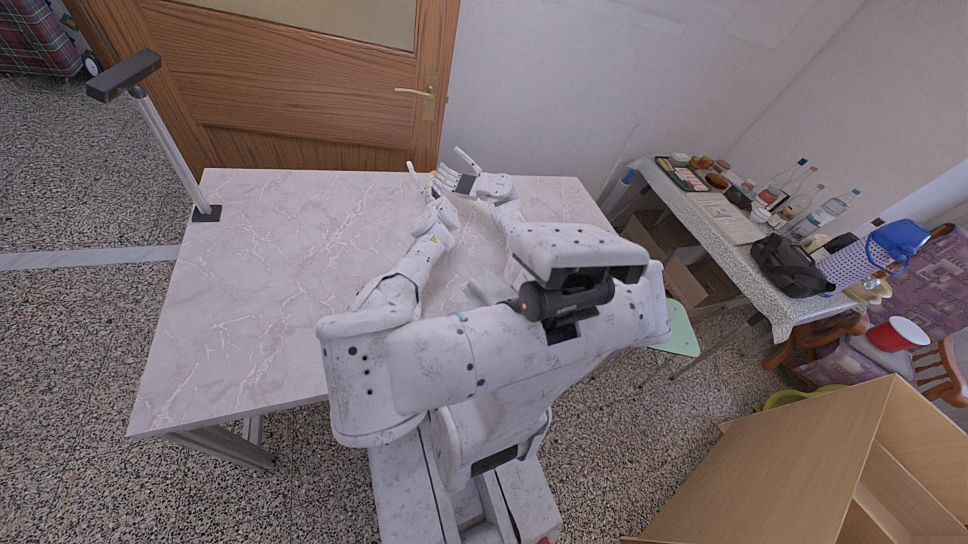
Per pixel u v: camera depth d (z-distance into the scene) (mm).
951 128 1326
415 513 874
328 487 1148
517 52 1229
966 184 1603
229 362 658
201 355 652
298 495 1113
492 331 352
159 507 1006
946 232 1714
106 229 1511
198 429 676
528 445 719
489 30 1139
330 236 920
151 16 799
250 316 725
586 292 356
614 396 1674
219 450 812
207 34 848
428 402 336
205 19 823
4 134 1679
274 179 997
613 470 1443
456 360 326
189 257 772
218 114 1011
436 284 913
